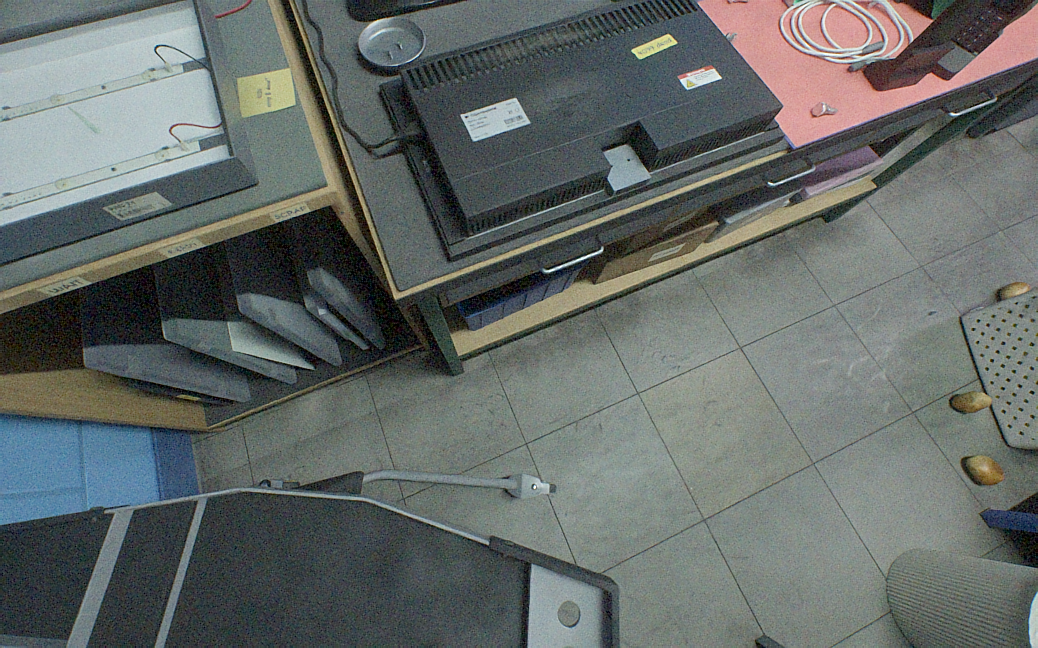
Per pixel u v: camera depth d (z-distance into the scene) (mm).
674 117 556
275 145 537
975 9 563
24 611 473
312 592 484
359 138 610
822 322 1388
